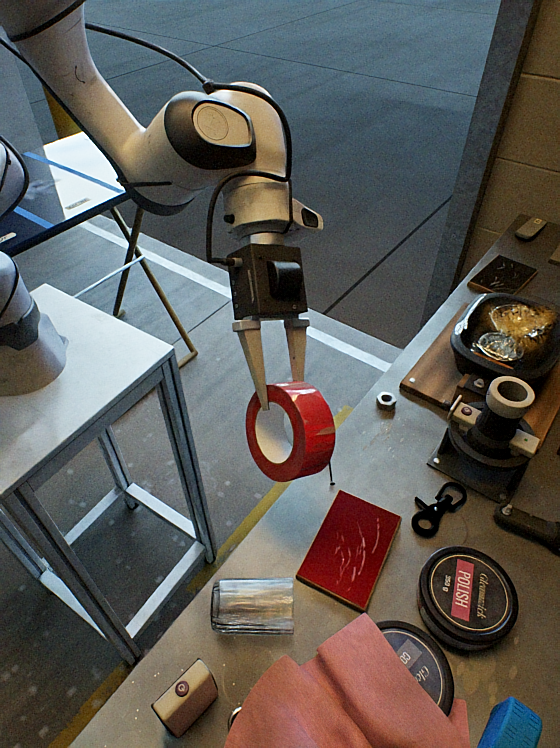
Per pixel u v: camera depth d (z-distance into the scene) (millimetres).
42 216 1476
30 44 523
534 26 1145
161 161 573
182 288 2673
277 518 746
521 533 725
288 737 525
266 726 549
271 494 1794
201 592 672
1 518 1244
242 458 1904
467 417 750
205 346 2349
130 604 1532
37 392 894
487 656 614
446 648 621
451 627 594
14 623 1498
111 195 1568
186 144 544
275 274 603
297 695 575
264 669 607
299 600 663
